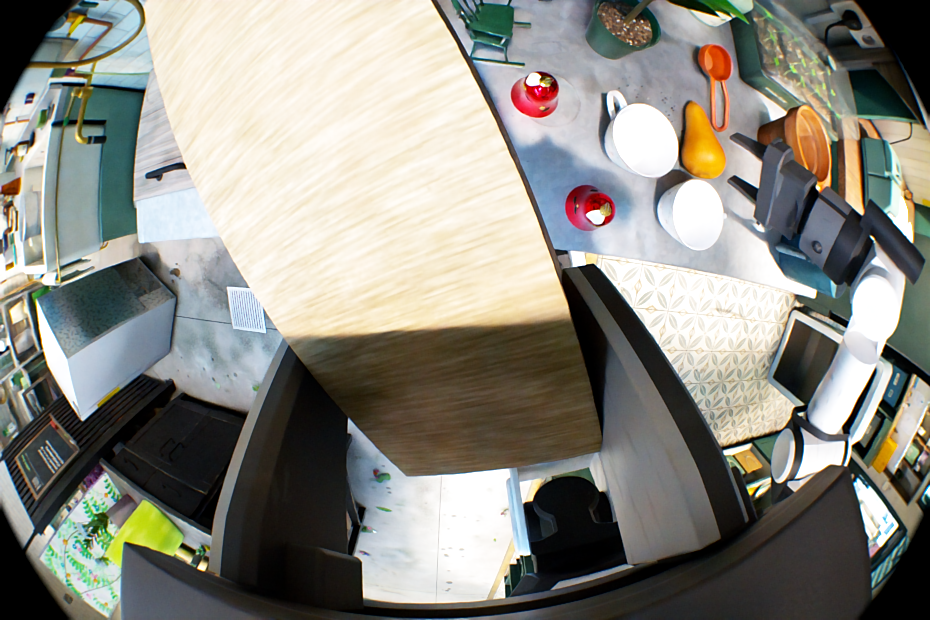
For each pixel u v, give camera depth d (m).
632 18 0.226
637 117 0.309
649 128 0.315
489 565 2.077
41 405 0.849
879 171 0.195
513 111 0.352
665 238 0.400
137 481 0.793
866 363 0.134
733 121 0.327
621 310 0.054
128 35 0.230
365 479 1.709
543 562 0.329
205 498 0.931
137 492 0.729
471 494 1.731
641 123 0.317
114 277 1.004
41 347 1.102
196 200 0.382
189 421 1.325
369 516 1.848
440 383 0.056
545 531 0.395
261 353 1.439
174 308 1.345
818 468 0.190
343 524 0.055
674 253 0.407
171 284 1.317
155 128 0.313
